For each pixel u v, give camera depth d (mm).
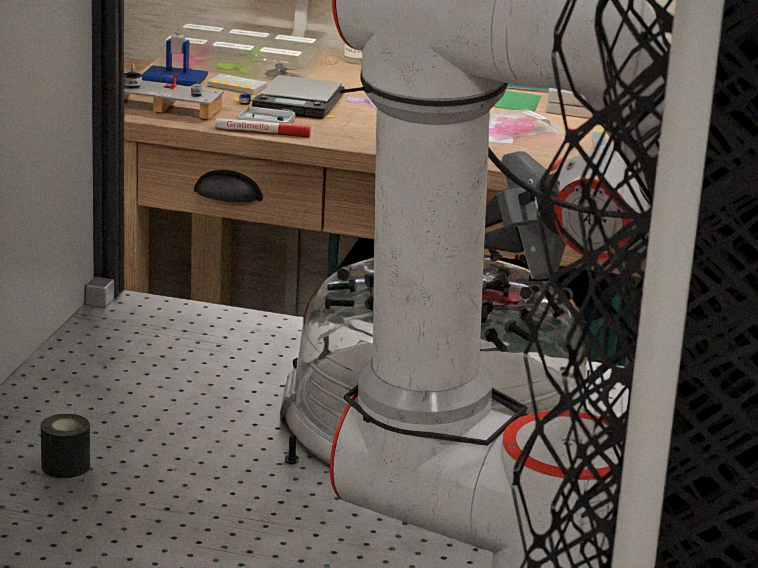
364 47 1512
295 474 2004
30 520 1891
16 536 1862
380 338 1617
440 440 1622
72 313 2342
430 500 1631
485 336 1976
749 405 590
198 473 1996
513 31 1417
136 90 2787
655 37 468
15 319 2174
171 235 3365
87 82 2281
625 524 364
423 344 1594
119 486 1962
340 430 1670
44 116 2171
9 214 2115
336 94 2866
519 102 2919
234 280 3366
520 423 1634
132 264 2855
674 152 334
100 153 2327
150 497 1945
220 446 2053
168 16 3215
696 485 643
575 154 2711
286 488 1976
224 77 2932
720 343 377
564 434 1620
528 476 1571
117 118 2310
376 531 1906
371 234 2739
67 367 2210
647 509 361
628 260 366
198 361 2243
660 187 338
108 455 2022
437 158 1521
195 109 2810
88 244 2360
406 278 1572
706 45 326
